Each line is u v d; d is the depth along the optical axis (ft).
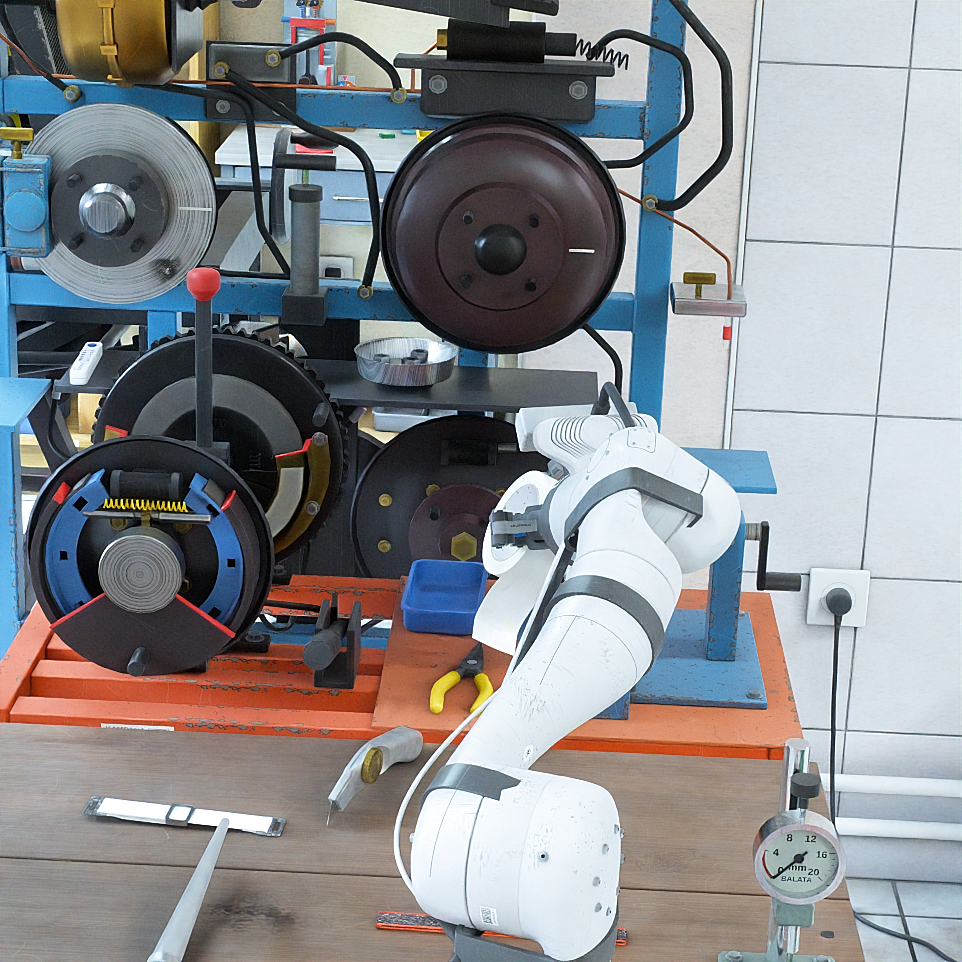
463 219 8.157
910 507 10.298
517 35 8.174
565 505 5.232
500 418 16.413
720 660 7.522
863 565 10.398
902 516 10.313
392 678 7.356
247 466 7.821
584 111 8.362
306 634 9.203
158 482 6.966
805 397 10.148
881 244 9.911
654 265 8.640
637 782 6.694
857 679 10.583
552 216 8.221
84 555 7.160
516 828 3.963
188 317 9.358
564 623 4.413
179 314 8.847
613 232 8.438
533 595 5.894
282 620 9.321
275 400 7.736
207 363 7.412
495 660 7.527
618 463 4.719
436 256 8.310
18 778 6.575
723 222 9.905
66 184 8.072
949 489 10.263
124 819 6.356
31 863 6.095
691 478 4.753
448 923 4.140
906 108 9.720
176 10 7.814
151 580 6.956
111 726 7.038
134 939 5.738
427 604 7.956
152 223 8.193
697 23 8.207
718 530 4.745
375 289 8.721
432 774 6.696
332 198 14.268
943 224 9.870
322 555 9.221
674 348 10.098
